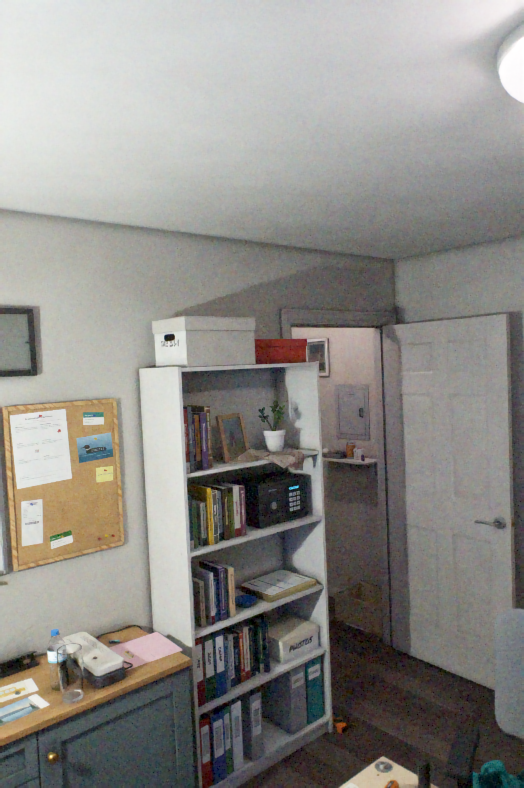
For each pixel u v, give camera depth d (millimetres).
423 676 3512
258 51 1206
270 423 3125
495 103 1506
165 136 1626
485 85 1403
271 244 3145
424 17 1111
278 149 1762
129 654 2341
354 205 2435
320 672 3002
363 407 4396
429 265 3627
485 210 2615
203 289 2869
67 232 2432
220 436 2692
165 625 2612
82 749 2025
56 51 1174
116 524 2575
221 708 2601
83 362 2483
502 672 1985
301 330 4820
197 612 2572
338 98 1438
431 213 2627
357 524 4519
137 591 2659
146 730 2184
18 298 2310
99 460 2521
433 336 3461
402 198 2361
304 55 1230
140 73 1275
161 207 2339
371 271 3675
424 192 2289
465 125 1641
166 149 1723
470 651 3412
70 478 2440
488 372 3213
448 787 2598
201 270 2860
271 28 1126
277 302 3177
